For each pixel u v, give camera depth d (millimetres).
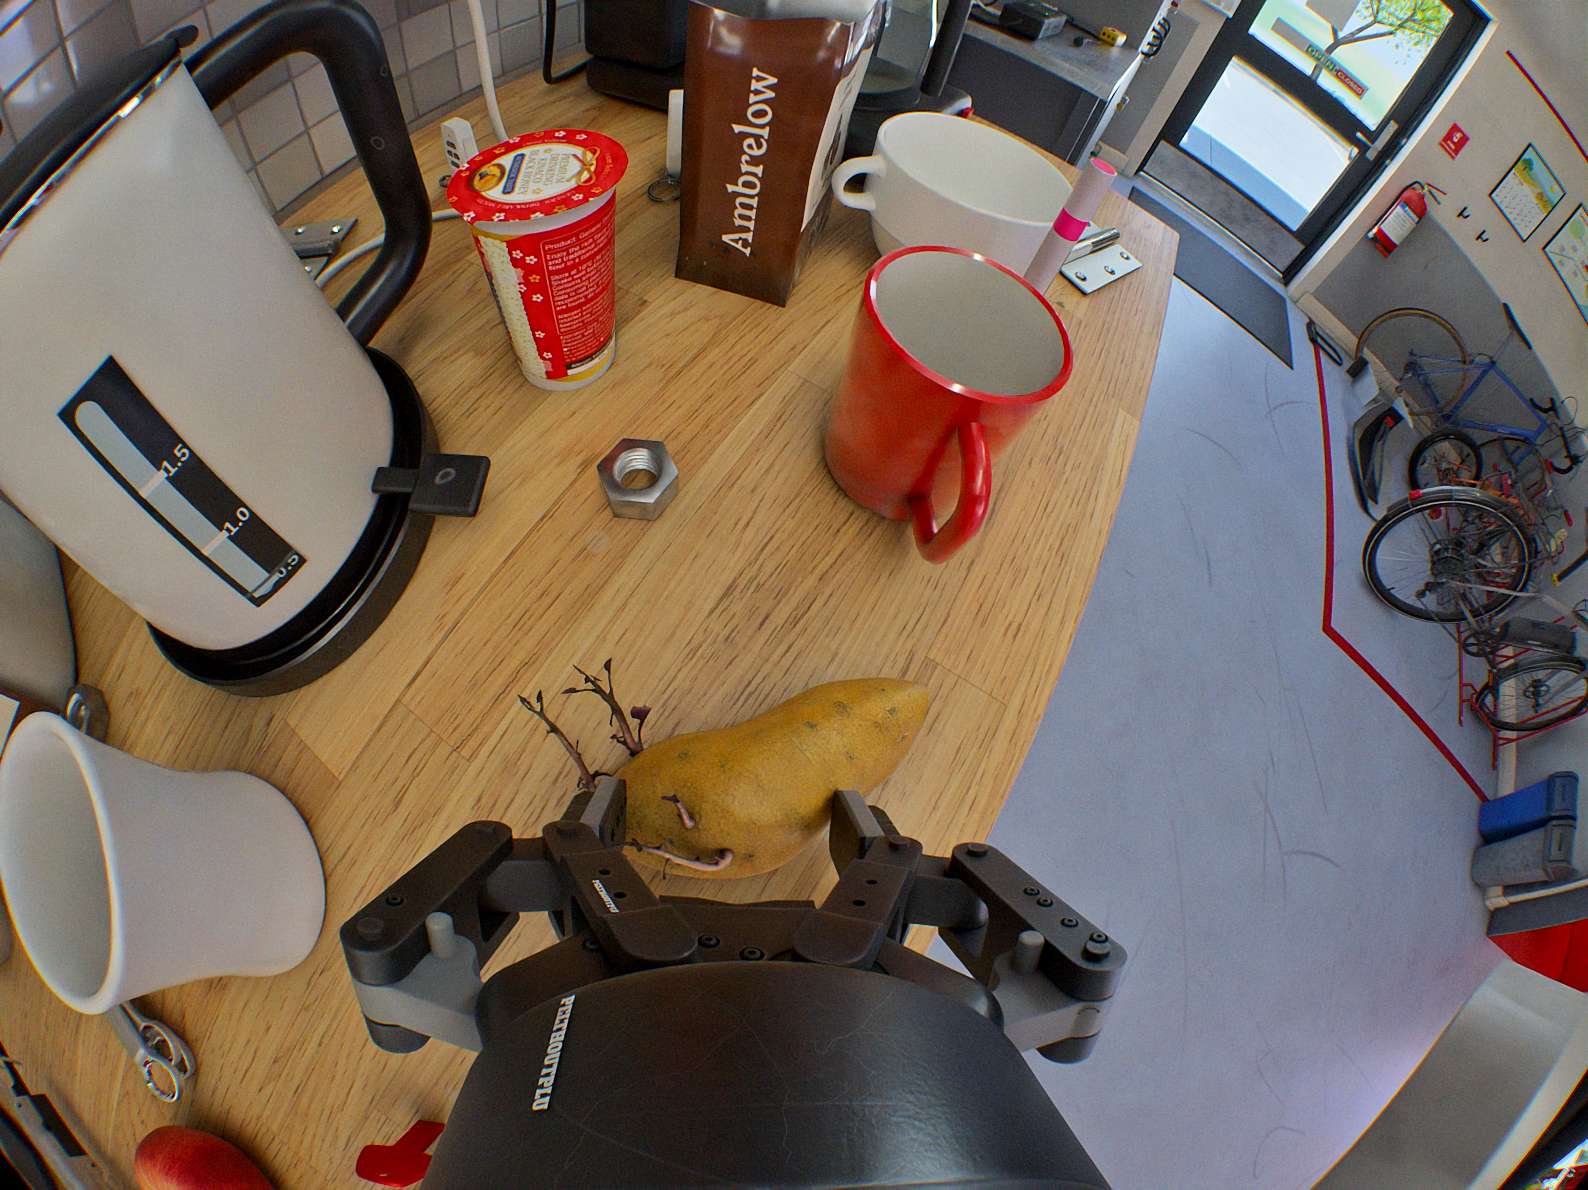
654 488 246
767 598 252
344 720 200
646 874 202
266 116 235
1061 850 1117
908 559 270
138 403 89
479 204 175
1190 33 1629
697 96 216
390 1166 99
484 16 335
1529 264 1131
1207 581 1458
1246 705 1327
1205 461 1645
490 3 328
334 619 198
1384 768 1331
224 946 106
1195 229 2358
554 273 206
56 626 151
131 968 60
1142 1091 893
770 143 234
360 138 152
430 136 359
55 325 55
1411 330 1942
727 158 246
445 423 260
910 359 190
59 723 73
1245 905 1106
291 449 152
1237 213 2340
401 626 220
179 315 93
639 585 245
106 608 182
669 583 248
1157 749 1239
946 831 225
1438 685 1529
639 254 323
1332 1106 835
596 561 246
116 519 99
